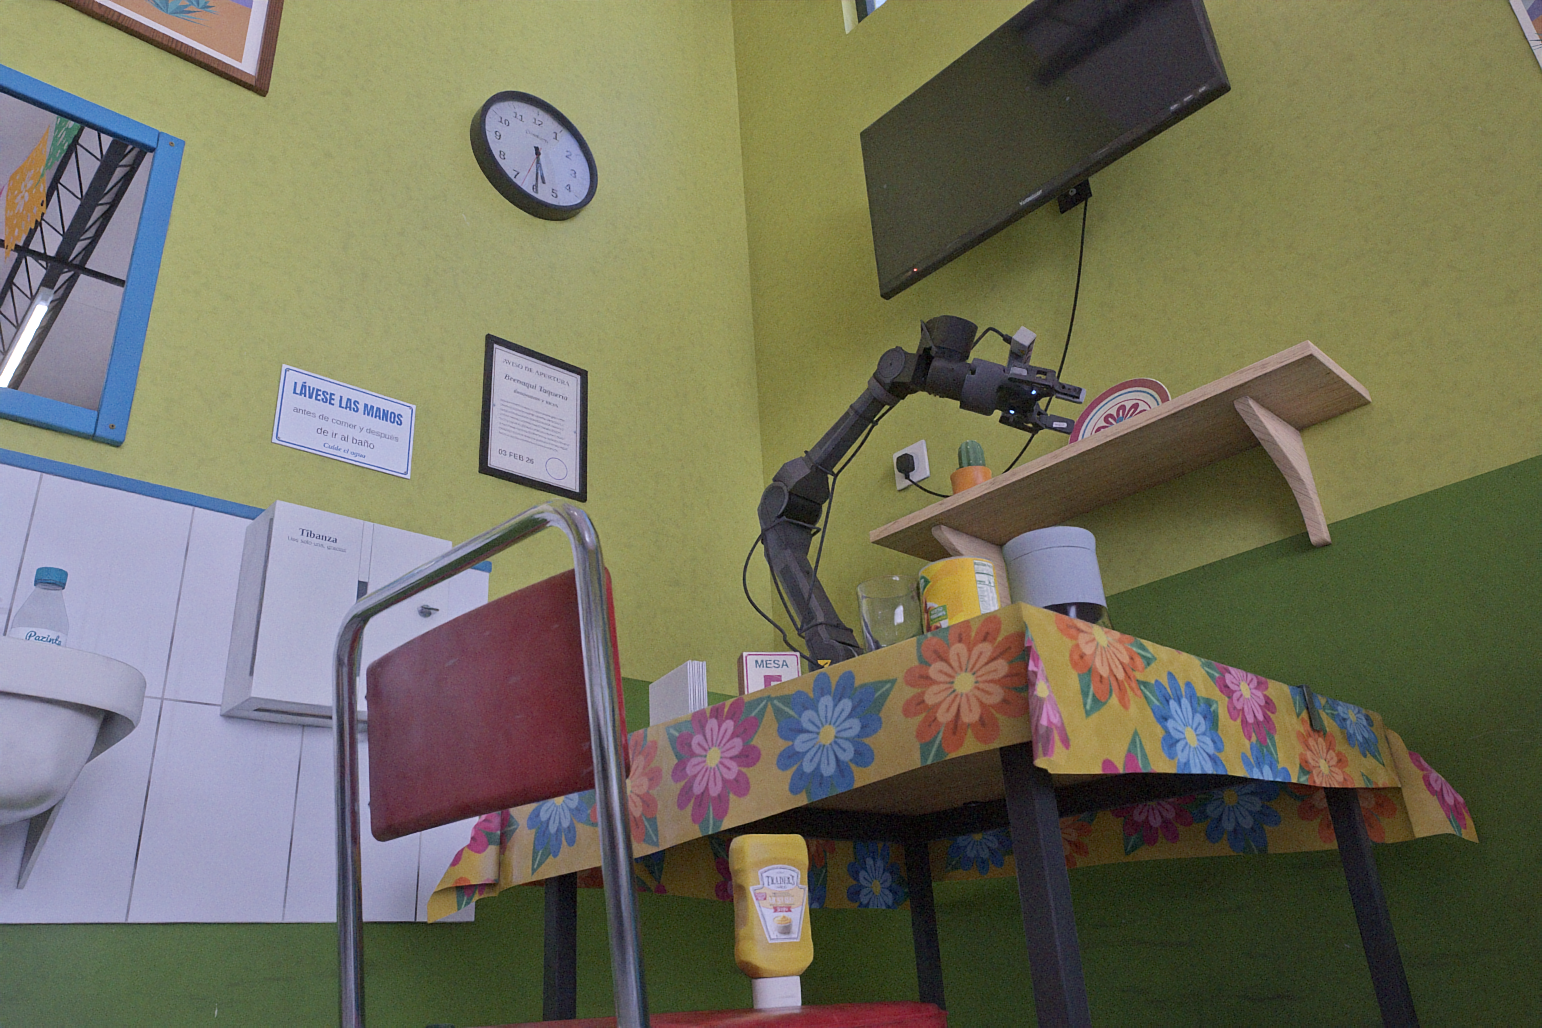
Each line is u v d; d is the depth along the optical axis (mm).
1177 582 1738
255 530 1642
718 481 2468
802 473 1651
